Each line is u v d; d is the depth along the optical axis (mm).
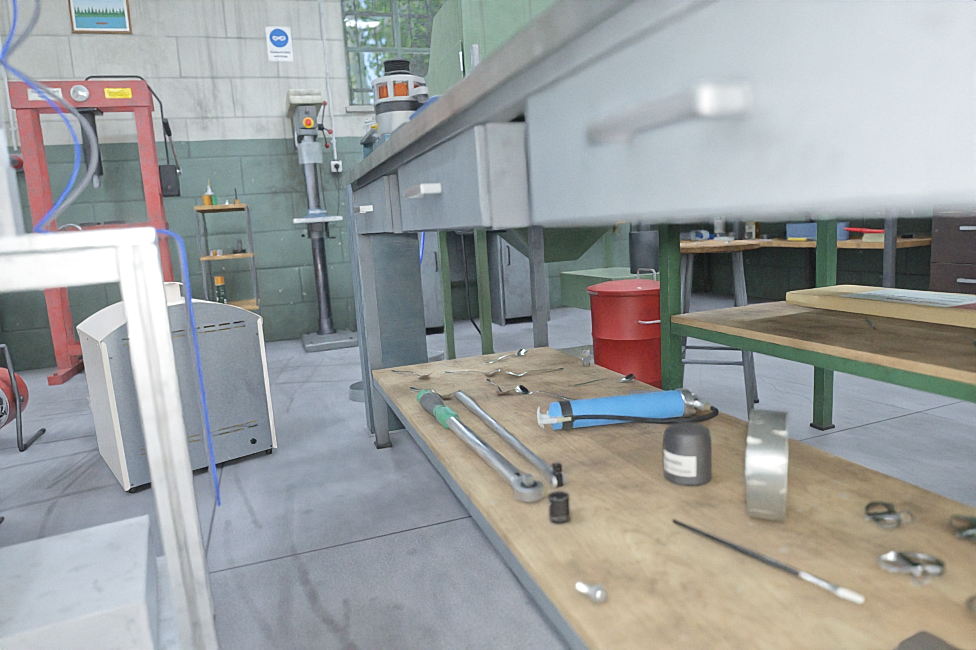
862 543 767
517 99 645
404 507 1547
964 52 235
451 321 2725
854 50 280
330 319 4043
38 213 3289
